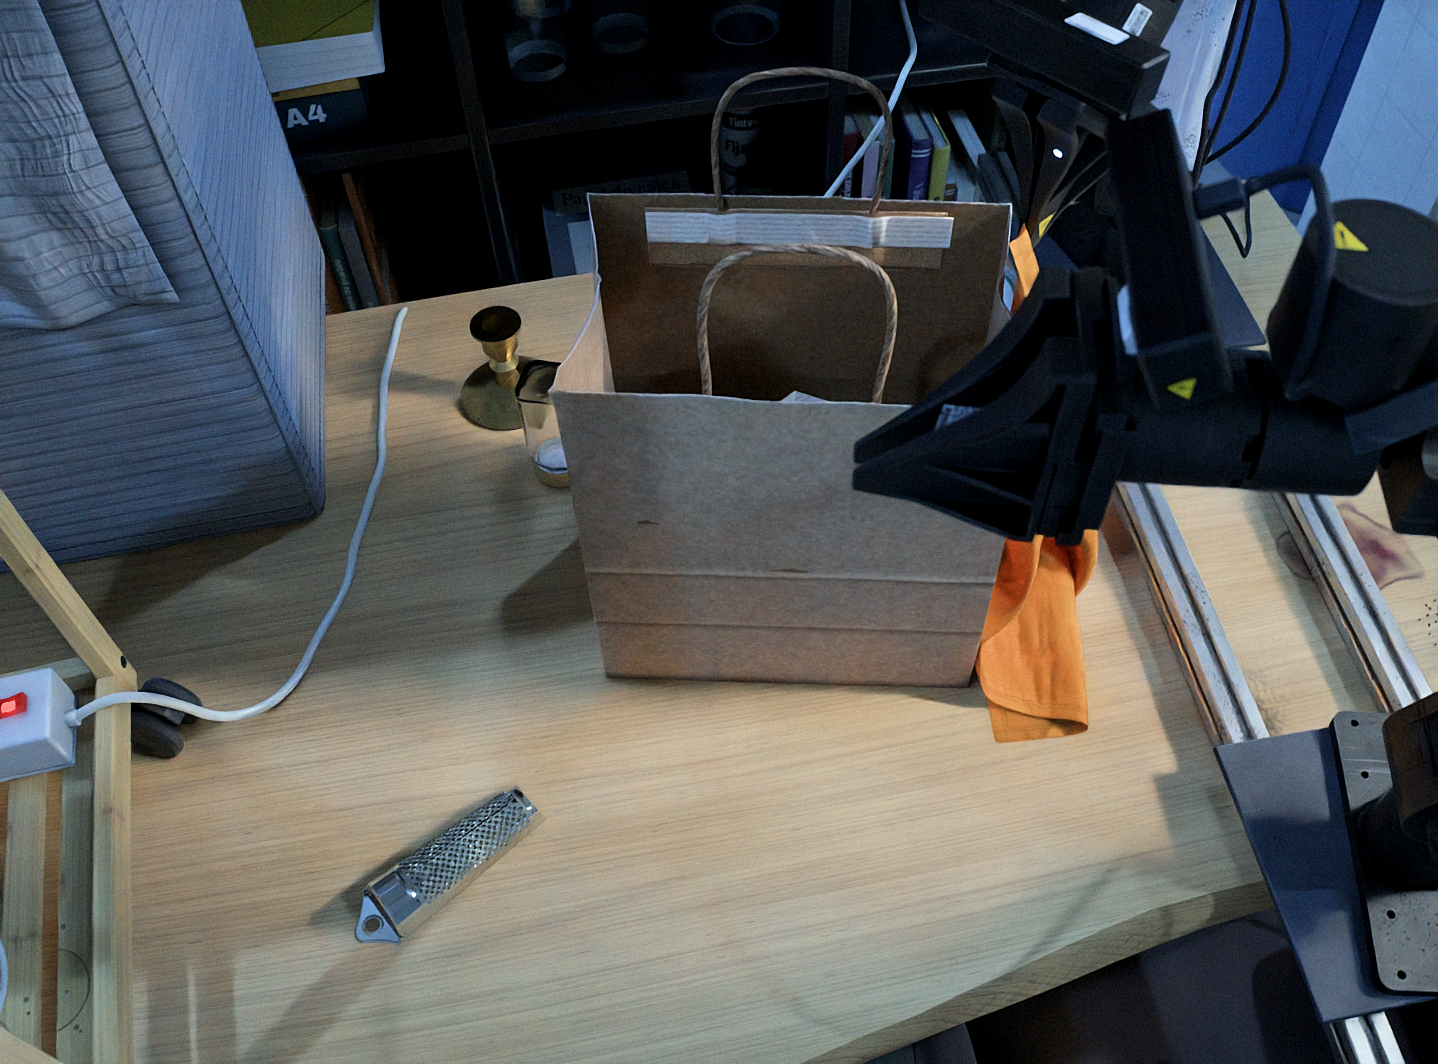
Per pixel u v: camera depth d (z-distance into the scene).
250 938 0.833
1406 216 0.443
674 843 0.872
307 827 0.881
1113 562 1.006
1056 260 1.165
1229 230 1.244
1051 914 0.837
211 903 0.847
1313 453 0.483
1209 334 0.394
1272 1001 1.088
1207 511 1.035
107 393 0.885
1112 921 0.833
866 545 0.792
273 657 0.965
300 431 0.999
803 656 0.911
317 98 1.173
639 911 0.843
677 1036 0.793
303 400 1.030
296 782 0.902
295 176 1.145
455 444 1.090
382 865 0.864
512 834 0.861
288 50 1.114
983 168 1.261
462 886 0.848
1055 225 1.179
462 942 0.831
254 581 1.007
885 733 0.920
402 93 1.250
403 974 0.818
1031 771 0.900
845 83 1.248
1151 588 0.985
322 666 0.959
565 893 0.851
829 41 1.216
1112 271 1.117
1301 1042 1.064
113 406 0.896
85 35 0.677
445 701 0.940
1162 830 0.871
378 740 0.921
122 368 0.870
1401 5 2.053
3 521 0.710
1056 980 0.823
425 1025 0.798
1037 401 0.469
